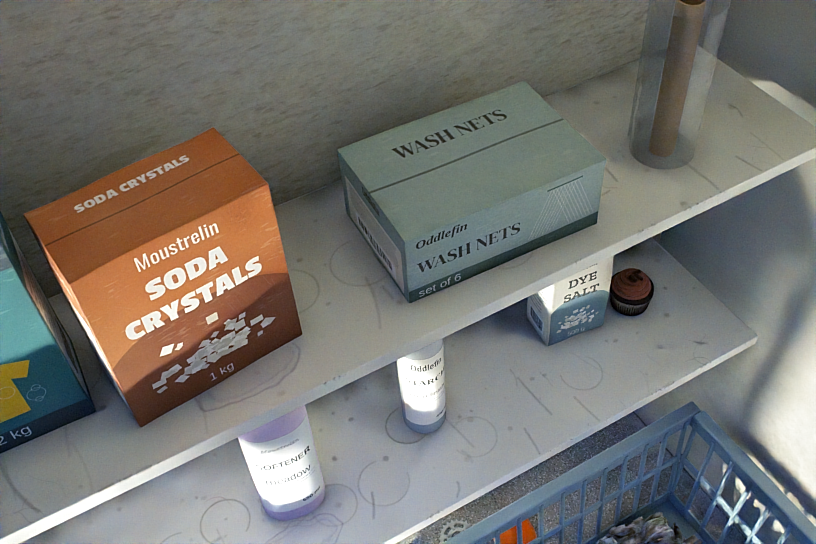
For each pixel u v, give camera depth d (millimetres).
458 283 888
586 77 1102
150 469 765
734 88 1078
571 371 1245
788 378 1300
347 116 948
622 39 1091
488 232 856
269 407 799
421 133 908
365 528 1101
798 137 1012
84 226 687
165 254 689
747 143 1009
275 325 822
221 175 719
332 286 893
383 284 891
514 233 876
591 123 1046
